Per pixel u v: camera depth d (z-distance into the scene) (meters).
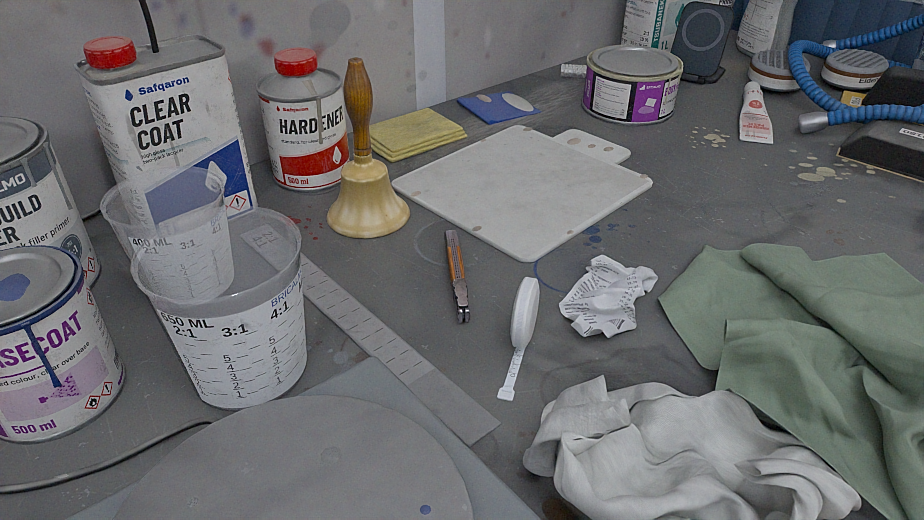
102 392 0.463
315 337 0.529
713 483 0.373
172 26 0.640
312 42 0.740
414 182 0.715
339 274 0.595
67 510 0.407
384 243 0.633
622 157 0.761
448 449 0.387
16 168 0.490
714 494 0.362
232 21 0.674
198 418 0.442
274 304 0.422
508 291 0.575
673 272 0.597
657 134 0.819
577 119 0.854
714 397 0.436
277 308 0.426
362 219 0.638
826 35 1.063
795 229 0.652
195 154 0.604
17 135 0.525
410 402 0.415
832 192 0.708
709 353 0.510
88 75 0.532
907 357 0.456
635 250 0.624
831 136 0.815
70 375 0.436
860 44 0.980
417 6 0.805
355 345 0.522
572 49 1.020
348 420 0.389
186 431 0.455
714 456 0.435
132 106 0.548
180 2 0.634
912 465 0.397
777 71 0.891
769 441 0.439
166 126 0.575
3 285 0.425
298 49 0.674
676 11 0.994
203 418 0.441
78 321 0.432
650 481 0.420
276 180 0.719
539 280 0.588
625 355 0.513
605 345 0.522
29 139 0.511
